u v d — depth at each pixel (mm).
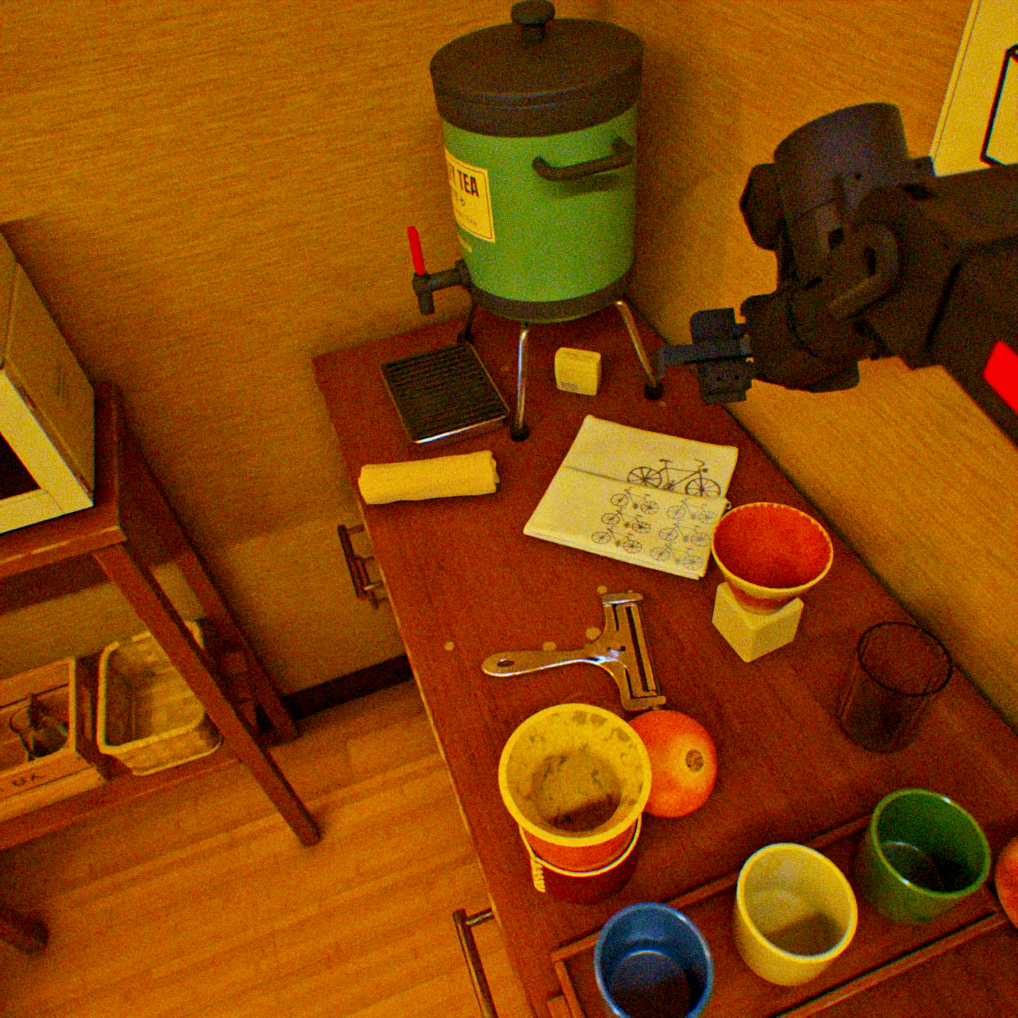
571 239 813
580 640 757
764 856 531
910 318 335
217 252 989
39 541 850
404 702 1686
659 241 1011
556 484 875
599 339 1081
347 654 1603
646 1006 535
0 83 804
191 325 1040
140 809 1573
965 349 311
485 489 880
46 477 817
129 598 943
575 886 570
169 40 829
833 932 532
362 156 972
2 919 1309
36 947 1399
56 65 810
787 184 416
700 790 594
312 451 1240
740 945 535
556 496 864
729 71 764
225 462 1199
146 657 1320
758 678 714
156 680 1339
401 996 1314
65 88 825
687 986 541
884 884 529
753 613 697
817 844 598
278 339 1095
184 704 1303
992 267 296
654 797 593
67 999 1353
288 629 1494
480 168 777
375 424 998
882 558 776
